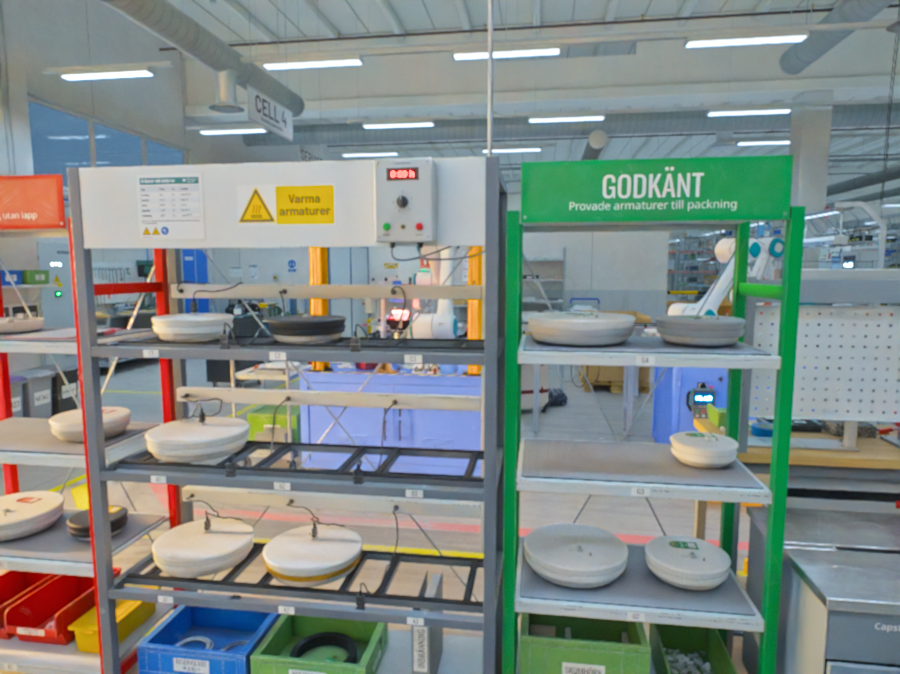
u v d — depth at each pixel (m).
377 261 12.001
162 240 1.776
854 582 1.519
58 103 8.460
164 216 1.765
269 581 2.026
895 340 2.038
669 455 1.964
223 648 2.195
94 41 9.118
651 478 1.749
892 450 2.160
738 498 1.664
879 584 1.509
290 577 1.918
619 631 2.124
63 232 2.355
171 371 2.350
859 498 2.315
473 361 1.678
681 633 2.136
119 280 9.665
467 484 1.809
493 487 1.709
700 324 1.718
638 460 1.913
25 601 2.233
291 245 1.719
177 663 2.051
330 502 2.249
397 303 12.038
